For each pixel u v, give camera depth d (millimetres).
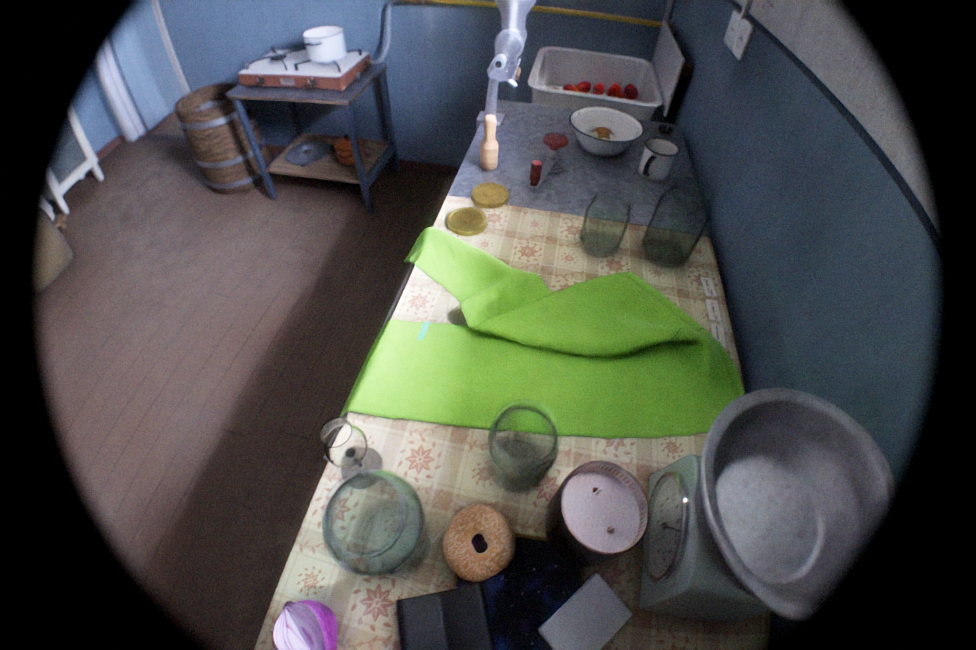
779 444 368
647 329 662
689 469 416
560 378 634
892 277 381
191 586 1026
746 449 373
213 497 1211
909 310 348
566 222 890
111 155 2610
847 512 313
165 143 2687
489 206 911
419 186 2346
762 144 729
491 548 460
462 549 452
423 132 2265
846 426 327
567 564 465
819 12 538
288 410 1429
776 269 631
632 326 676
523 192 959
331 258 1940
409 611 409
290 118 2357
